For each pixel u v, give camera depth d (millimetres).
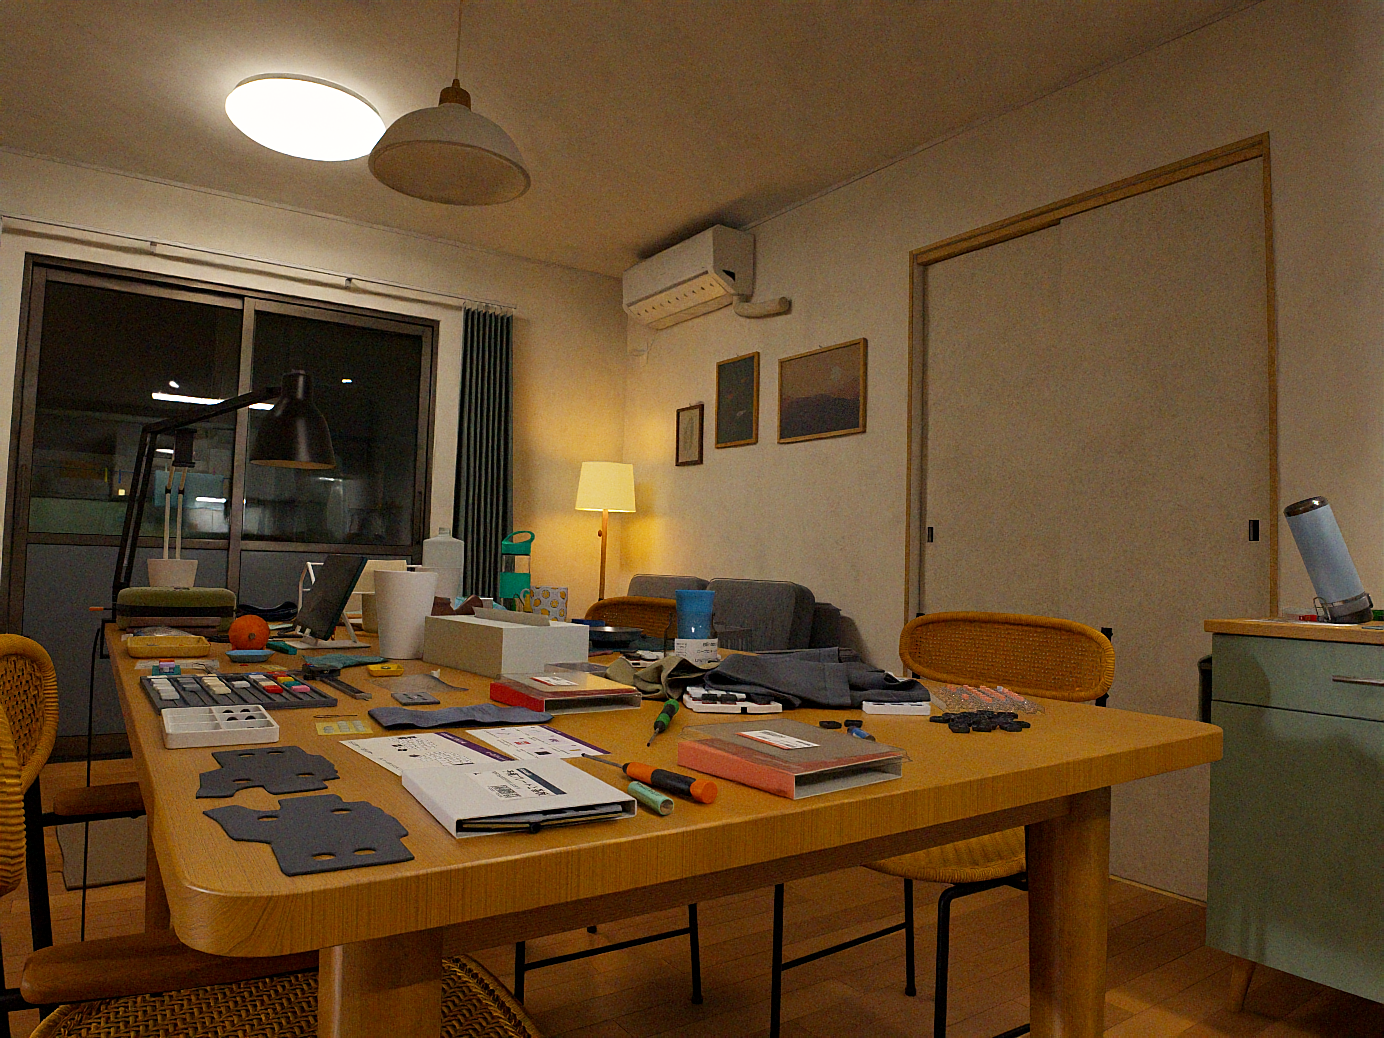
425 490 4348
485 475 4385
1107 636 1506
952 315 3174
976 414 3068
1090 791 864
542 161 3494
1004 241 3004
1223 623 1749
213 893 379
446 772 564
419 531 4287
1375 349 2052
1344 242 2114
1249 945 1677
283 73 2853
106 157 3492
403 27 2597
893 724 847
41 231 3456
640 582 4181
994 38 2567
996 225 2966
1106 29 2492
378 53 2739
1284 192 2232
